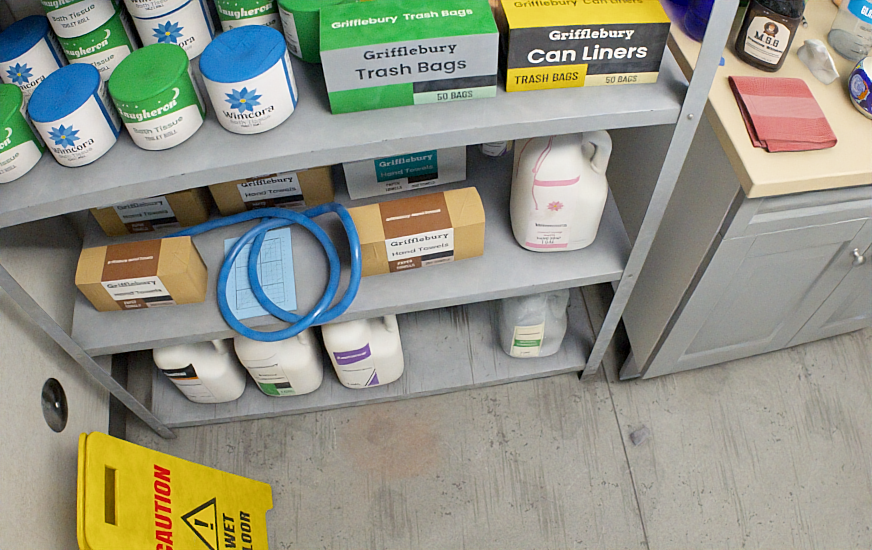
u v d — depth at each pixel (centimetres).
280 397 157.5
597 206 113.4
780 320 137.7
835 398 159.6
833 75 92.8
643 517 148.3
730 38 100.5
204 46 94.8
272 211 126.8
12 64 85.8
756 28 90.3
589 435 159.8
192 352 139.3
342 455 159.8
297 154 83.9
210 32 95.1
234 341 140.1
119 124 87.0
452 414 164.3
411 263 122.6
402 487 155.3
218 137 86.0
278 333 115.7
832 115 91.4
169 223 129.8
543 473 155.5
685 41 99.8
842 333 152.9
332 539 149.2
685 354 144.1
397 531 149.8
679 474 153.0
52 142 80.4
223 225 130.1
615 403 163.6
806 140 86.5
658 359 141.3
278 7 87.3
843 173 85.4
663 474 153.4
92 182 83.4
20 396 114.8
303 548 148.1
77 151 82.3
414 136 84.5
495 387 167.5
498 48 88.4
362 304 120.9
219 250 128.2
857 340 167.8
